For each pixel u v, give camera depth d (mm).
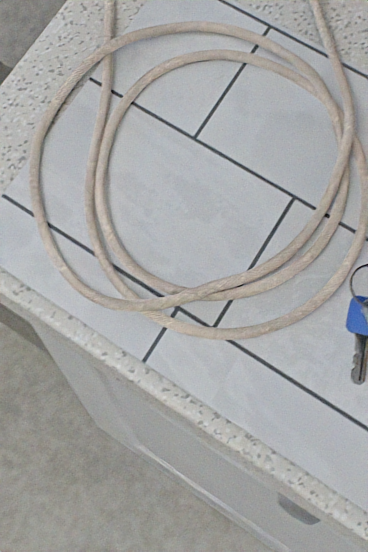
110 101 518
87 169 495
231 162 499
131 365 460
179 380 453
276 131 506
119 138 509
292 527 842
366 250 475
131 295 465
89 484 1326
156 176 498
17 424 1366
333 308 464
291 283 470
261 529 1030
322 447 437
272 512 840
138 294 472
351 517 426
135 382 458
